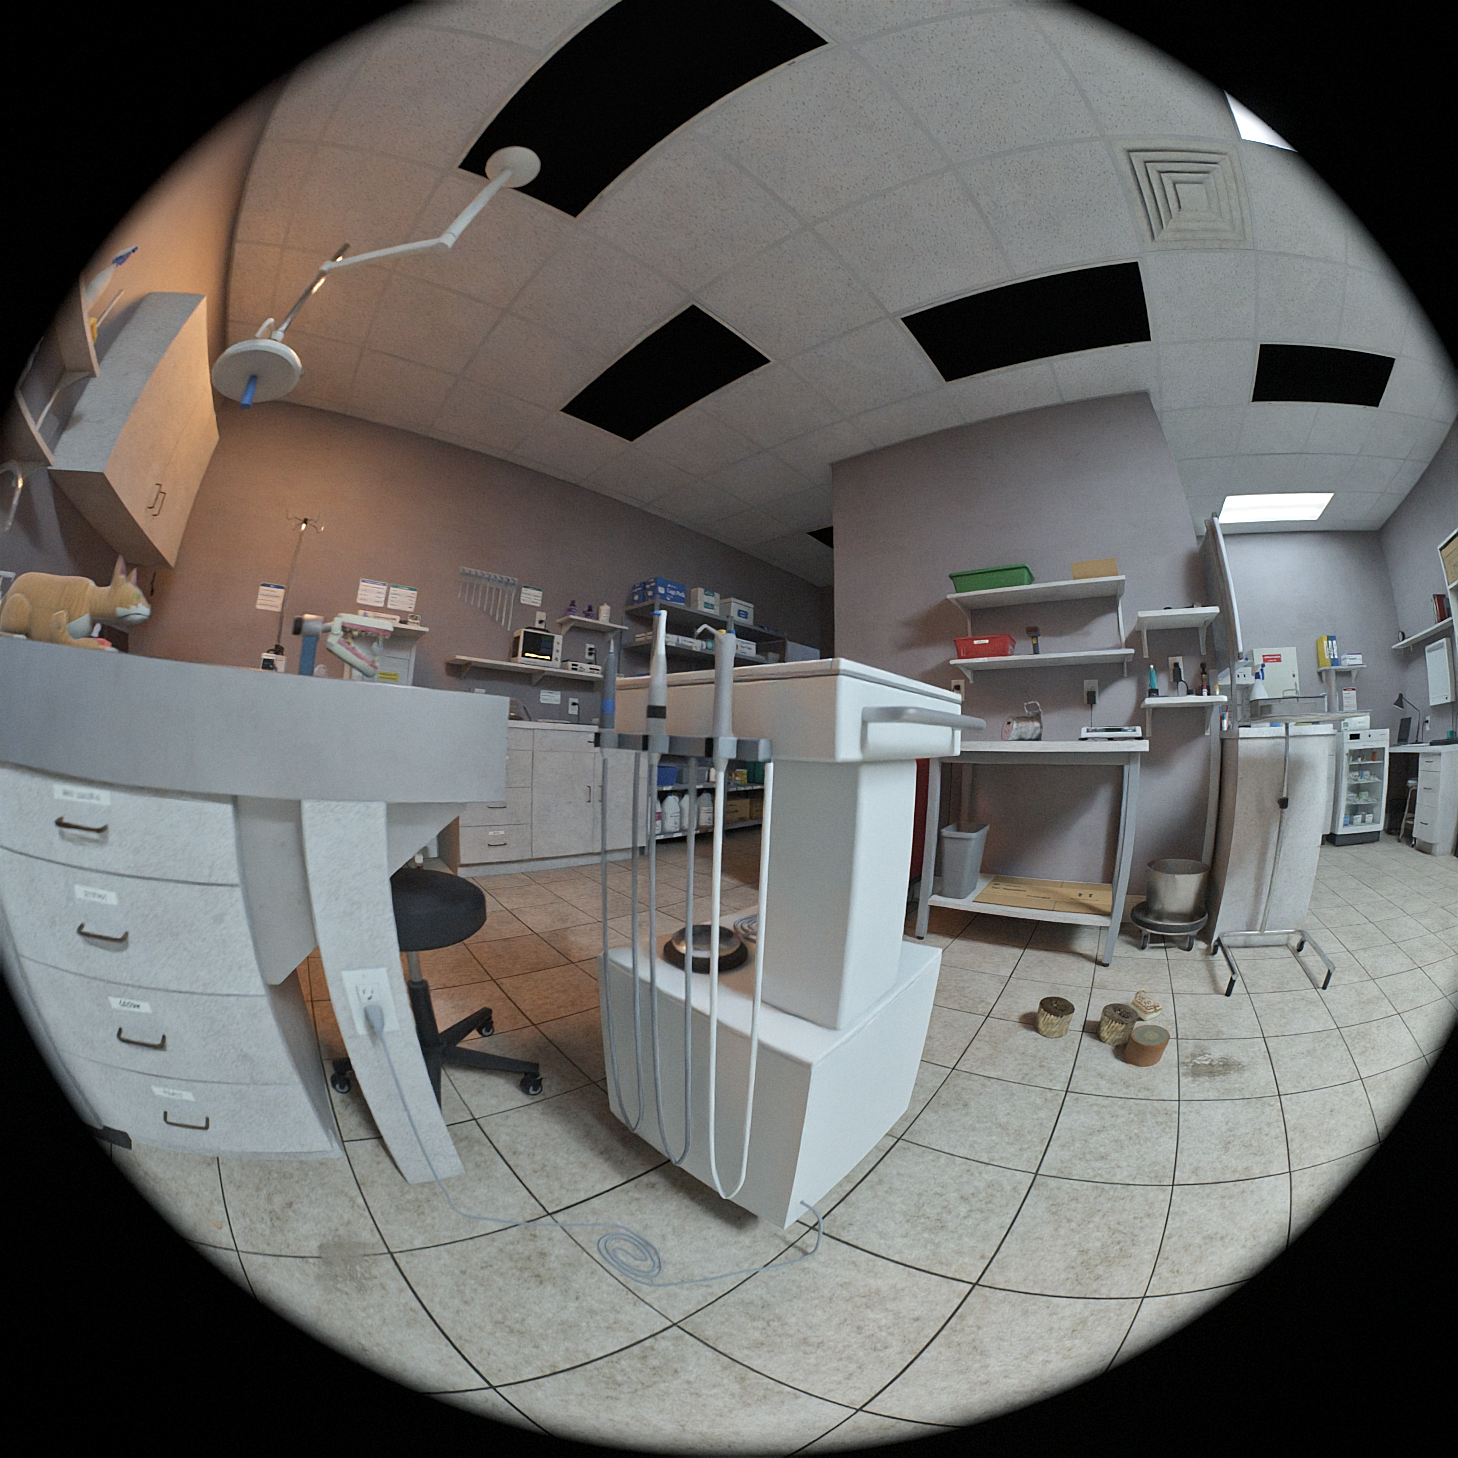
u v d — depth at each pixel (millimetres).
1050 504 2044
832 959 504
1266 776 1093
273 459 1698
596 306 1609
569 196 973
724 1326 207
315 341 1315
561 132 660
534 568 3121
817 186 972
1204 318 941
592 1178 534
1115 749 1351
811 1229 432
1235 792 1221
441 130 482
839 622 2879
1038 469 2081
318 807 452
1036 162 615
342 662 2165
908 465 2619
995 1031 1031
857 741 481
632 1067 627
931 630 2479
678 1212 473
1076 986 1182
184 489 954
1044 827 1972
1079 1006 1052
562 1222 402
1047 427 2029
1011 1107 689
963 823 2005
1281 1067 346
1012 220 930
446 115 420
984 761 1728
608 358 1983
